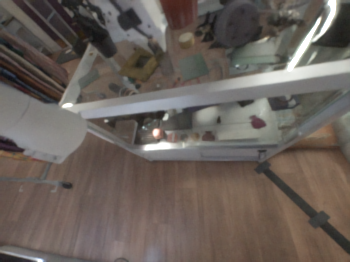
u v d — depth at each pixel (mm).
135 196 1188
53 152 356
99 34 453
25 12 2595
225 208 954
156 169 1235
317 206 819
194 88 350
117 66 835
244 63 333
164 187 1145
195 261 883
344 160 869
